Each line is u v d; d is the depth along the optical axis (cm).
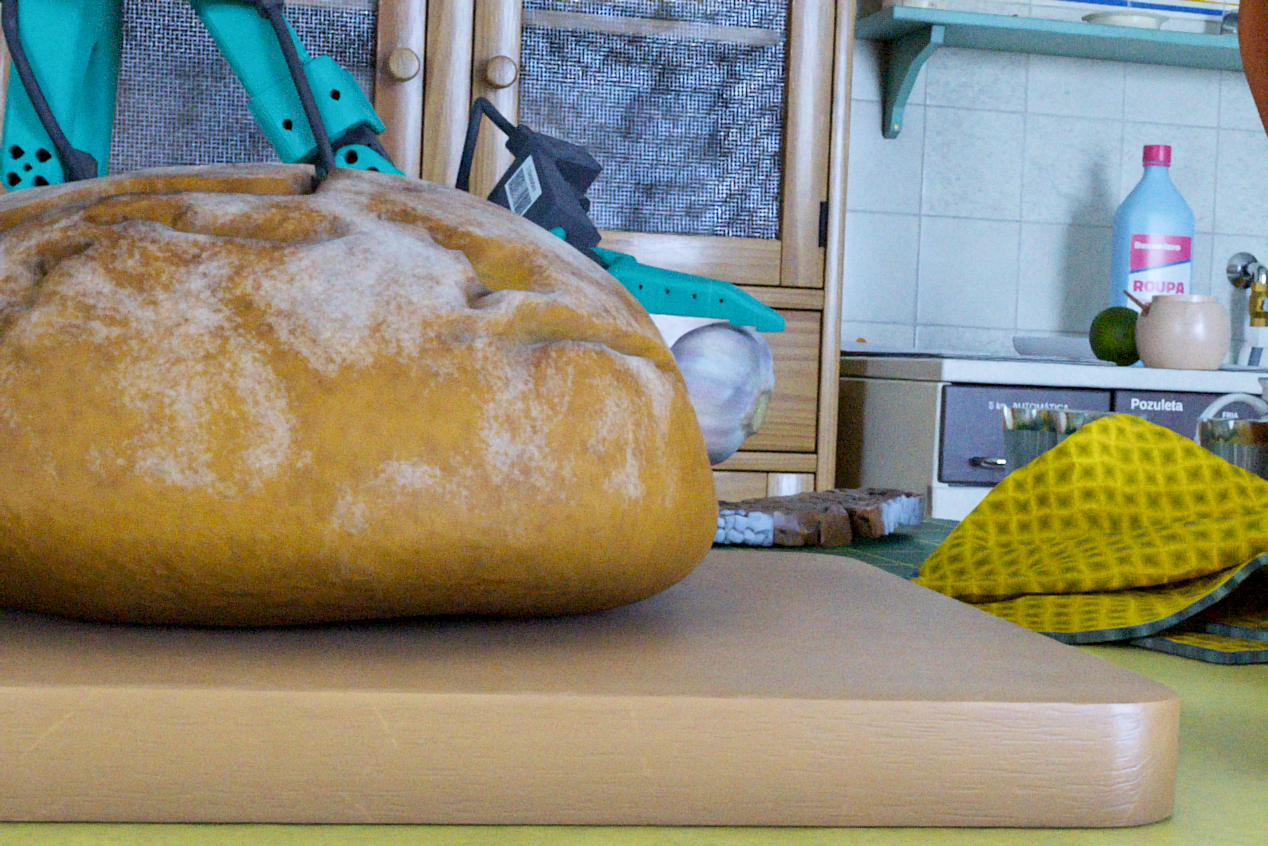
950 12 254.4
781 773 32.6
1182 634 57.4
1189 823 34.3
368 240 36.7
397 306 35.8
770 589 48.0
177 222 36.5
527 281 38.3
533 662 35.0
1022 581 61.7
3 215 37.0
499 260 38.2
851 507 82.0
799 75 218.6
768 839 31.9
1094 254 279.5
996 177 275.3
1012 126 275.6
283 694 31.4
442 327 36.1
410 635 37.7
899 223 272.0
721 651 37.3
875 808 32.8
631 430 38.0
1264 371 231.8
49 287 35.1
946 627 42.2
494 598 37.0
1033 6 275.6
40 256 35.6
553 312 37.5
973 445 210.7
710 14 261.1
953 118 273.3
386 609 36.4
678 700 32.3
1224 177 284.2
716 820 32.5
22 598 36.3
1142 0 279.8
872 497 89.9
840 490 90.7
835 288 220.6
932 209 273.1
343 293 35.7
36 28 72.3
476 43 209.5
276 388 34.7
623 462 37.7
